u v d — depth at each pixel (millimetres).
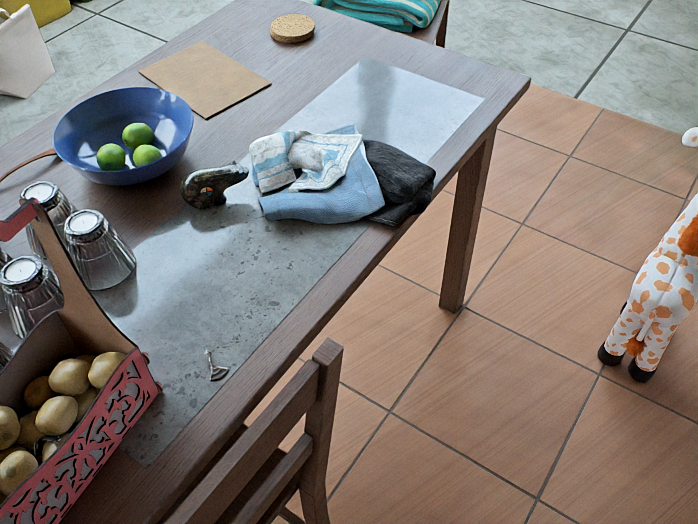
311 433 903
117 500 790
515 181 2267
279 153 1127
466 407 1699
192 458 824
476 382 1747
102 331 819
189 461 821
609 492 1548
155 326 958
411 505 1534
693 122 2475
